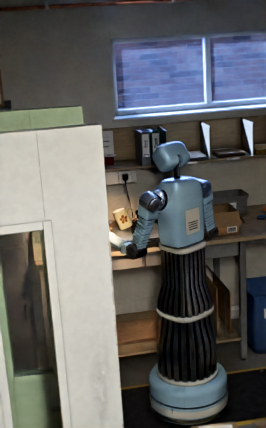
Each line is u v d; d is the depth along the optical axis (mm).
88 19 4453
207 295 3851
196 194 3691
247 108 4798
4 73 4451
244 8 4619
